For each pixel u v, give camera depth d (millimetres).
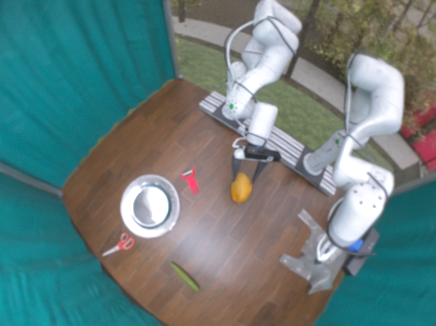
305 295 501
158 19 636
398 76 176
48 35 256
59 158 590
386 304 197
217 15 3967
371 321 195
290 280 543
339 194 730
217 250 609
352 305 334
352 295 379
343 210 211
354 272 181
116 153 785
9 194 261
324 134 1956
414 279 159
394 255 325
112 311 333
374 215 157
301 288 520
